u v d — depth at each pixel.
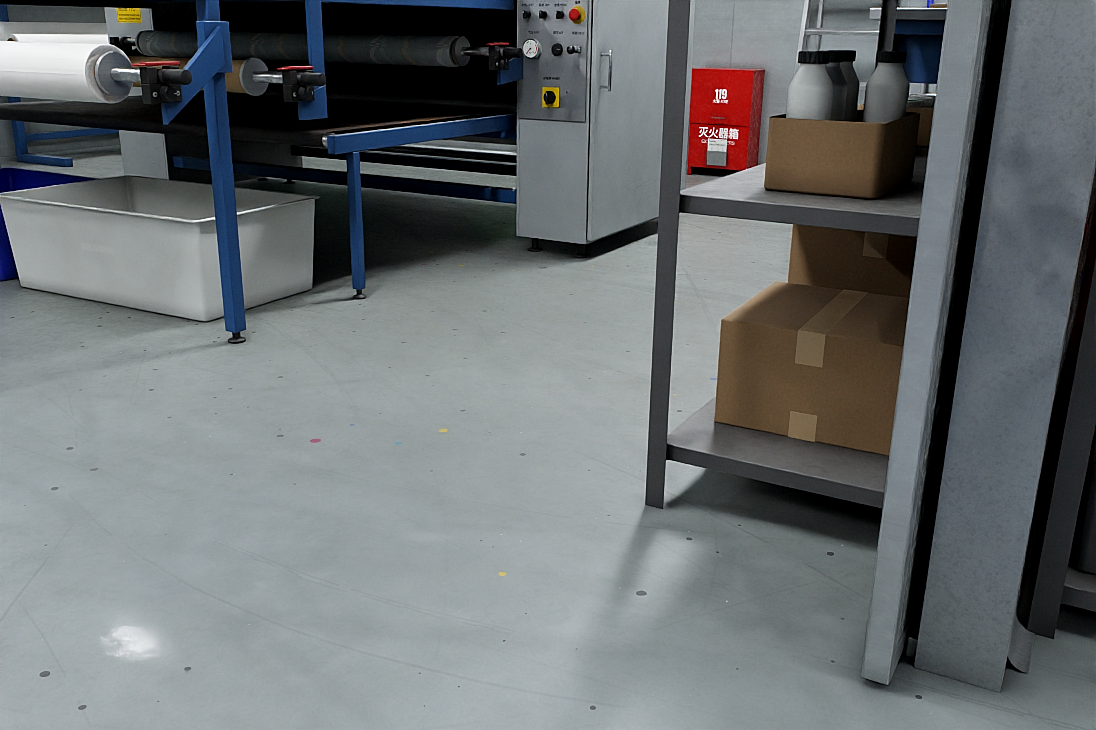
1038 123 1.119
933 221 1.129
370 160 5.137
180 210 3.488
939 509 1.290
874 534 1.727
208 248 2.839
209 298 2.884
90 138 6.624
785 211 1.567
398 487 1.879
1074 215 1.126
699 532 1.725
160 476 1.911
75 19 6.393
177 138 4.731
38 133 6.227
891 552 1.257
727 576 1.587
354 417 2.212
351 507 1.798
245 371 2.496
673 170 1.626
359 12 4.153
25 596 1.506
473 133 3.560
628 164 3.880
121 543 1.663
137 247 2.927
